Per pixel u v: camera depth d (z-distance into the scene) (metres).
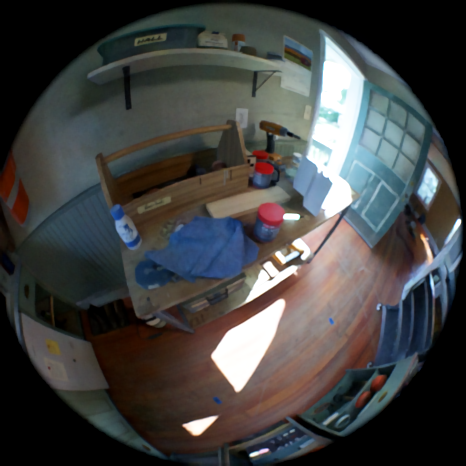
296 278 1.302
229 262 0.383
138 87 0.304
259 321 1.070
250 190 0.636
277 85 0.524
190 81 0.384
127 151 0.364
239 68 0.395
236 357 0.886
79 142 0.312
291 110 0.691
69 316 0.734
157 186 0.614
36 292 0.408
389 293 1.086
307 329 1.003
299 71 0.447
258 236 0.464
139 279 0.347
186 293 0.367
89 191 0.471
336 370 0.700
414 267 1.262
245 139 0.740
